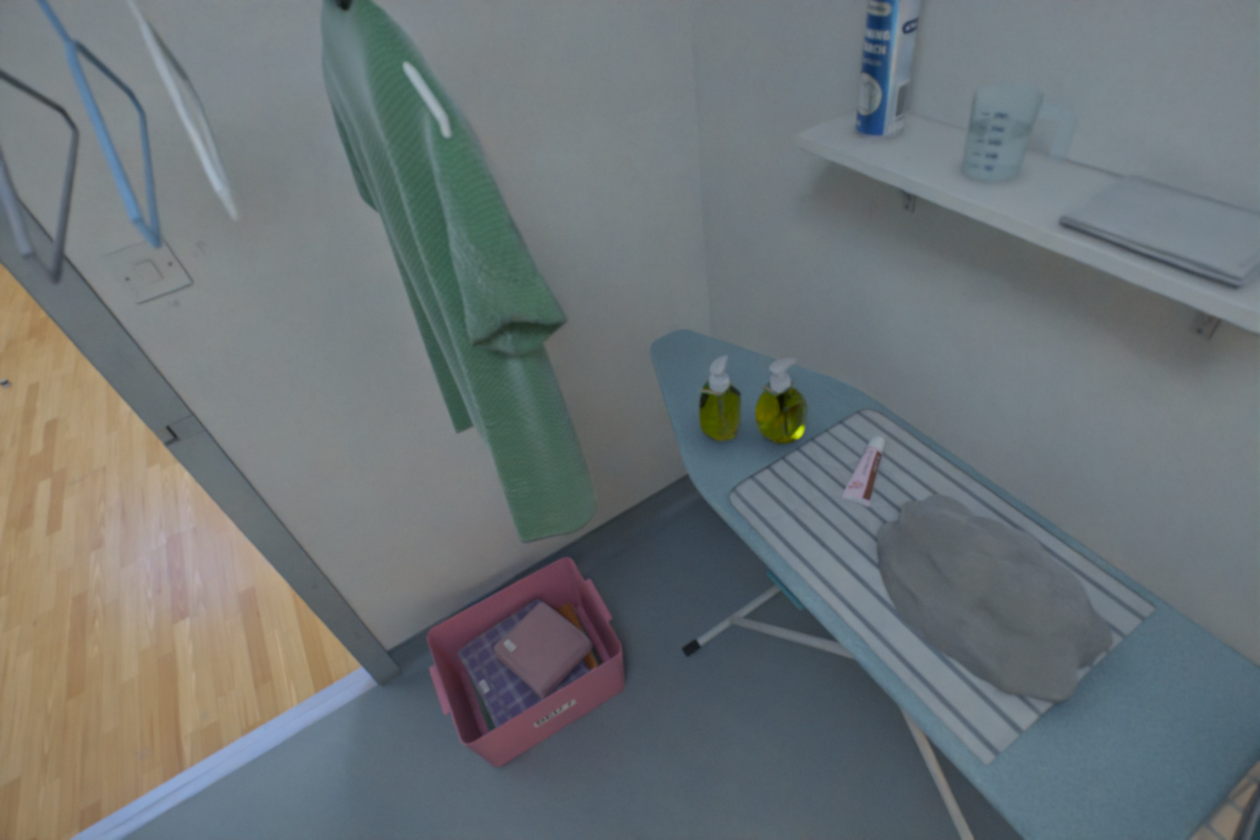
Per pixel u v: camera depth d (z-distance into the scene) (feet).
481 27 3.632
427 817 5.219
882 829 4.790
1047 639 2.609
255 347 3.886
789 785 5.069
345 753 5.661
